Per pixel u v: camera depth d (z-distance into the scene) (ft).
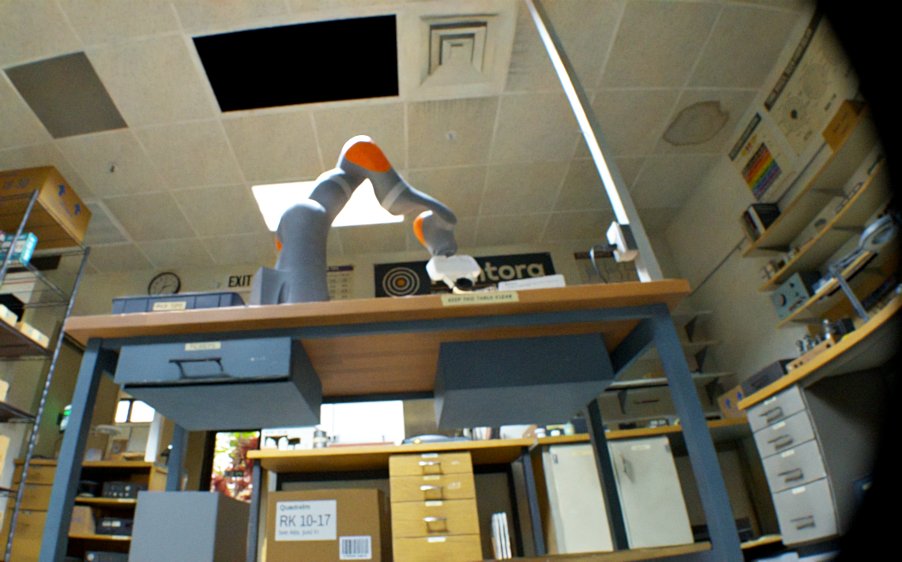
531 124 10.074
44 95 8.888
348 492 3.948
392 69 8.830
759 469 9.874
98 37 7.909
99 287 14.464
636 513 8.219
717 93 9.223
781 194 8.916
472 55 8.990
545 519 9.376
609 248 4.313
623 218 4.464
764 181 9.356
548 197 12.191
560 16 7.906
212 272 14.389
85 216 9.794
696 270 12.262
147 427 22.891
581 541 8.087
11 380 12.154
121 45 8.096
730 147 10.405
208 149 10.440
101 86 8.822
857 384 6.257
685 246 12.707
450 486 8.785
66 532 3.474
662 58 8.564
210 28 7.956
